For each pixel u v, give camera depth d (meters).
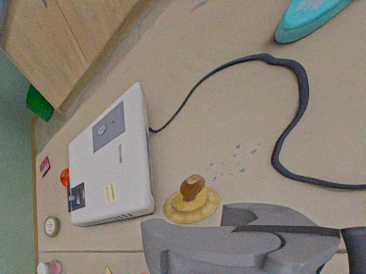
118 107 0.288
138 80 0.337
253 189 0.208
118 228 0.376
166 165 0.292
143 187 0.250
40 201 0.710
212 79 0.241
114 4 0.833
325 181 0.164
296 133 0.182
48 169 0.647
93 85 1.245
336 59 0.163
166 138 0.293
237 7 0.220
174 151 0.282
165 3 0.825
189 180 0.162
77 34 0.944
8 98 1.772
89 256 0.455
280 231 0.078
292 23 0.172
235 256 0.079
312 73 0.174
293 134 0.184
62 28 0.916
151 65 0.315
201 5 0.252
